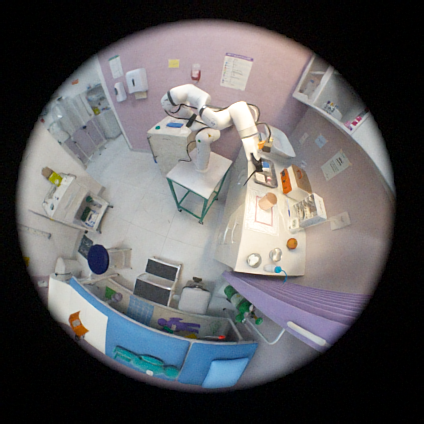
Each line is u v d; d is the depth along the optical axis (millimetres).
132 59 359
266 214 590
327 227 408
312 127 559
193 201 1546
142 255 1160
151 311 696
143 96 818
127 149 1913
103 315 323
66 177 584
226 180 1769
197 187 730
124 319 373
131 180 1587
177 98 319
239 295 775
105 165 1682
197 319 725
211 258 1253
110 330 277
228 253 697
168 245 1261
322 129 451
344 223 293
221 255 852
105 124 1601
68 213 619
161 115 1118
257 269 460
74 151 1265
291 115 717
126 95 791
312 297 206
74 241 919
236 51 328
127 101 880
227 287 1037
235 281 586
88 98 858
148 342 306
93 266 609
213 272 1181
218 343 384
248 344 365
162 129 916
